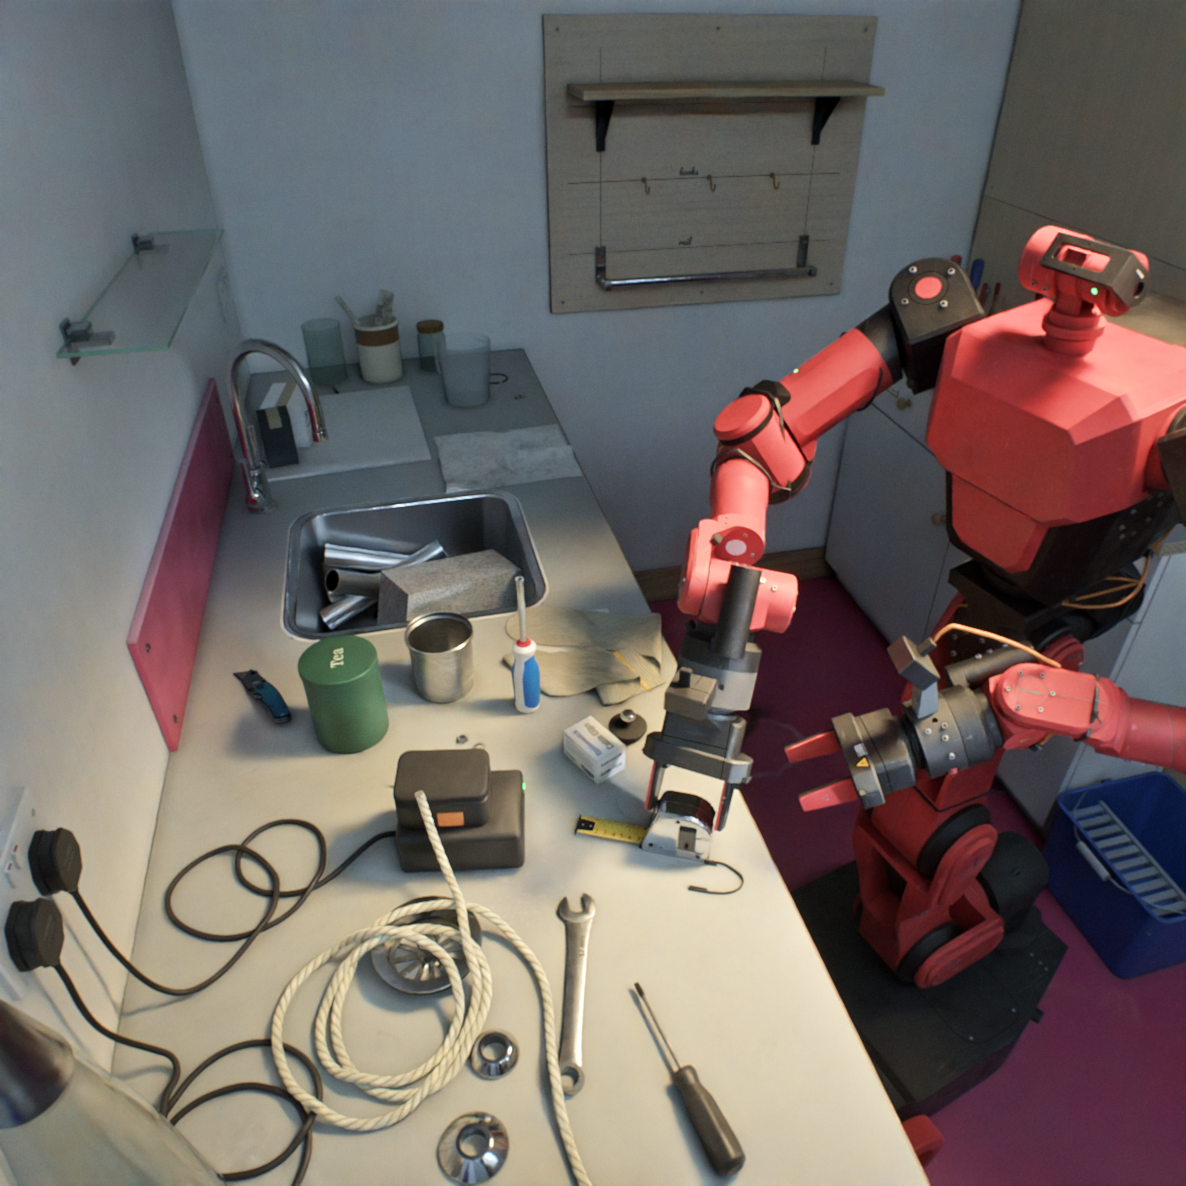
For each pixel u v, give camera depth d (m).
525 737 1.163
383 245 2.112
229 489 1.707
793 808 2.206
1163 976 1.811
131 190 1.297
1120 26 1.832
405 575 1.458
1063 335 0.897
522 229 2.168
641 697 1.226
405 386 2.115
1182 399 0.855
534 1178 0.730
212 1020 0.842
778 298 2.432
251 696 1.226
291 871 0.987
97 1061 0.776
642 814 1.057
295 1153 0.743
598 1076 0.802
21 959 0.642
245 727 1.176
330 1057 0.806
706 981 0.880
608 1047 0.824
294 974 0.884
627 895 0.964
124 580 1.059
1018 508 0.966
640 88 1.902
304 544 1.598
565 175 2.100
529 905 0.953
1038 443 0.908
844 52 2.079
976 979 1.639
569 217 2.159
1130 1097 1.608
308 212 2.030
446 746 1.149
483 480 1.735
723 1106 0.779
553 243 2.187
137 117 1.376
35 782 0.748
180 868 0.988
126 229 1.249
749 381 2.559
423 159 2.024
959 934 1.559
